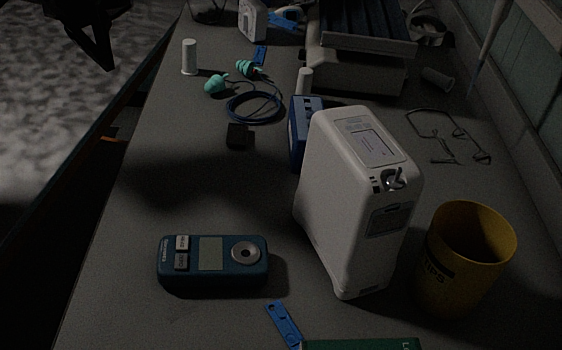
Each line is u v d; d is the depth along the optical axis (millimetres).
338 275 543
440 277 510
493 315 561
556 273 618
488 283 502
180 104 803
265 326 523
